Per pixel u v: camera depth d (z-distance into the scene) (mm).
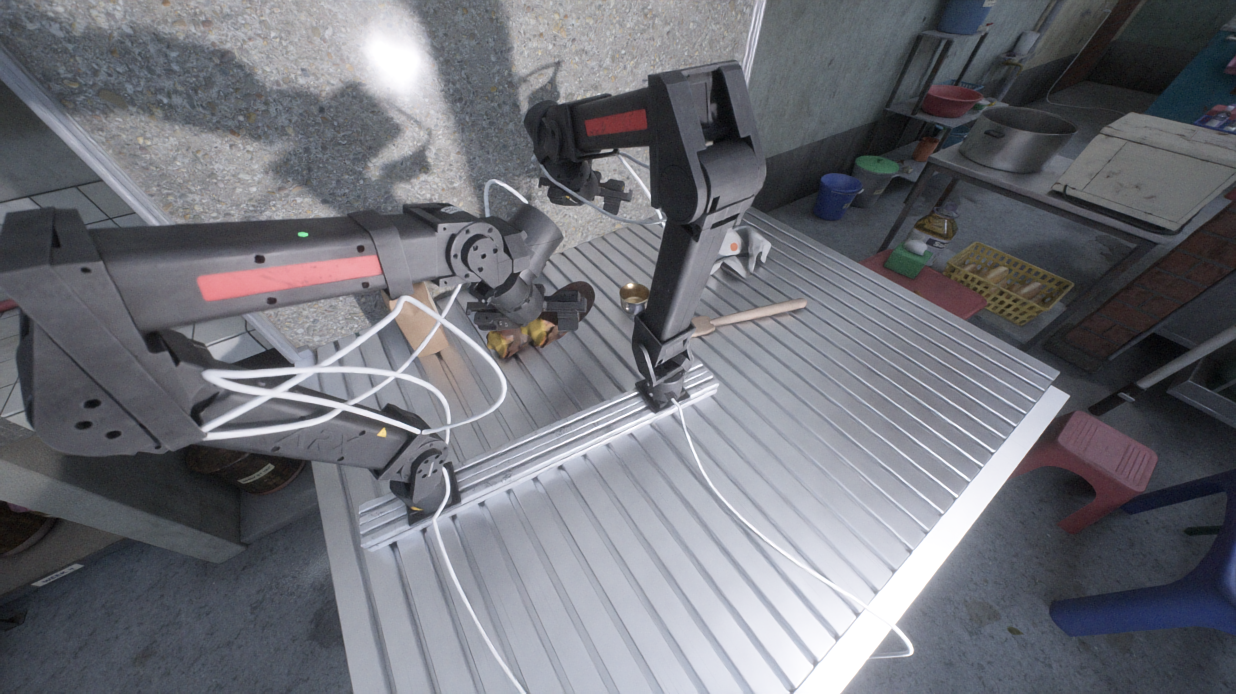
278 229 260
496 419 649
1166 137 1111
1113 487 1160
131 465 1031
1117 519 1317
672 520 537
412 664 436
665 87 295
